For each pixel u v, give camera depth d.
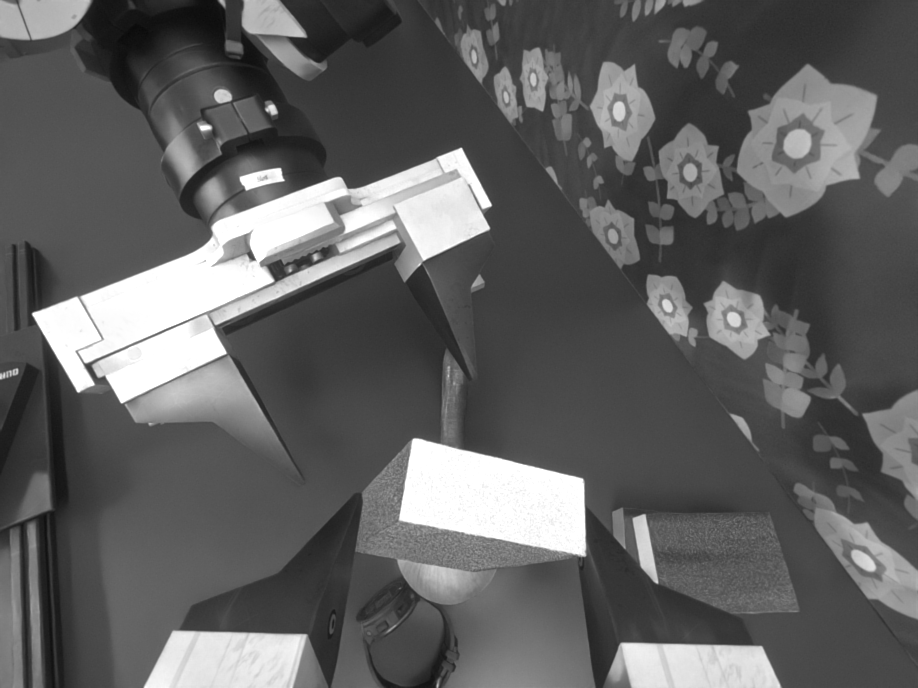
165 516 0.389
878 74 0.254
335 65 0.691
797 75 0.291
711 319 0.432
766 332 0.381
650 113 0.411
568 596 0.374
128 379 0.161
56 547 0.375
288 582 0.142
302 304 0.493
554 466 0.423
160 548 0.378
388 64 0.698
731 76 0.331
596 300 0.512
